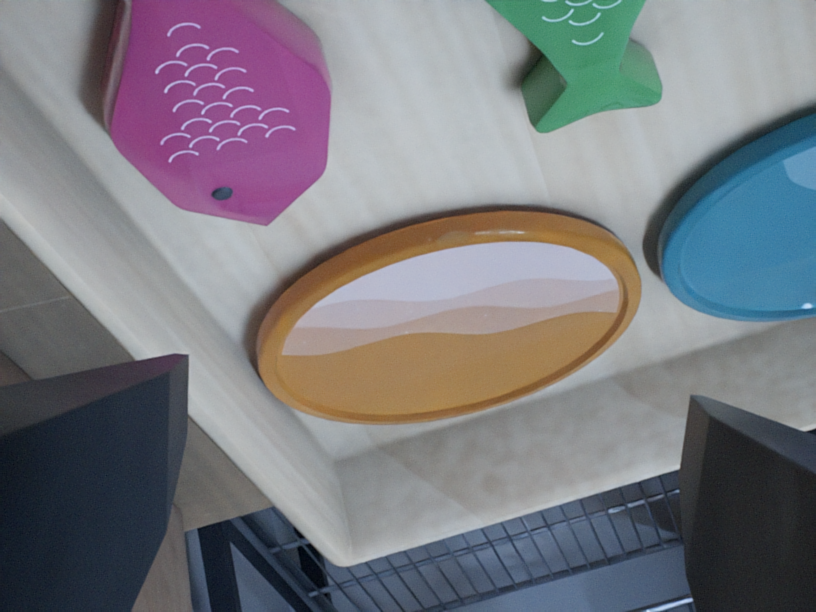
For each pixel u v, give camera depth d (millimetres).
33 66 409
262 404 533
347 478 594
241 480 616
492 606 2455
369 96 442
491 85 448
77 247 417
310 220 482
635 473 573
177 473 216
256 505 634
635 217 511
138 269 457
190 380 474
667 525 2447
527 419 587
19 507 163
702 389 576
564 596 2439
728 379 576
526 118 462
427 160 469
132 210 462
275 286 506
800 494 174
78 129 431
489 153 472
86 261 421
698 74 460
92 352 529
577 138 474
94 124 431
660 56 451
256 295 508
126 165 446
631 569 2434
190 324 486
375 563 2512
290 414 562
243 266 494
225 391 500
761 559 184
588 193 496
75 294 427
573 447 580
